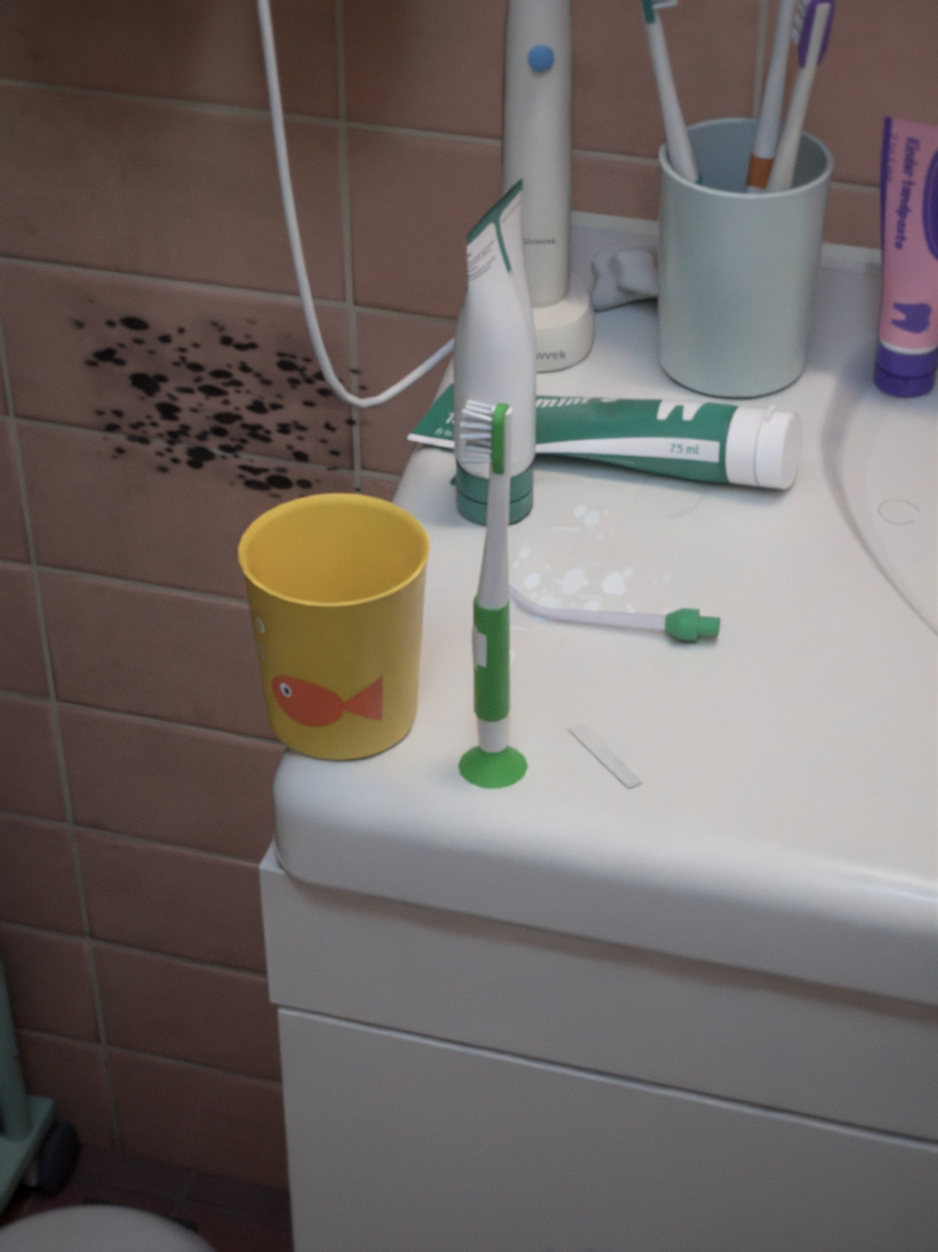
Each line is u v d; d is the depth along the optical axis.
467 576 0.930
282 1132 1.652
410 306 1.218
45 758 1.493
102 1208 1.356
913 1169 0.874
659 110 1.116
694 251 0.990
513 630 0.902
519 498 0.951
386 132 1.164
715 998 0.849
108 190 1.226
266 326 1.250
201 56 1.165
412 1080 0.922
